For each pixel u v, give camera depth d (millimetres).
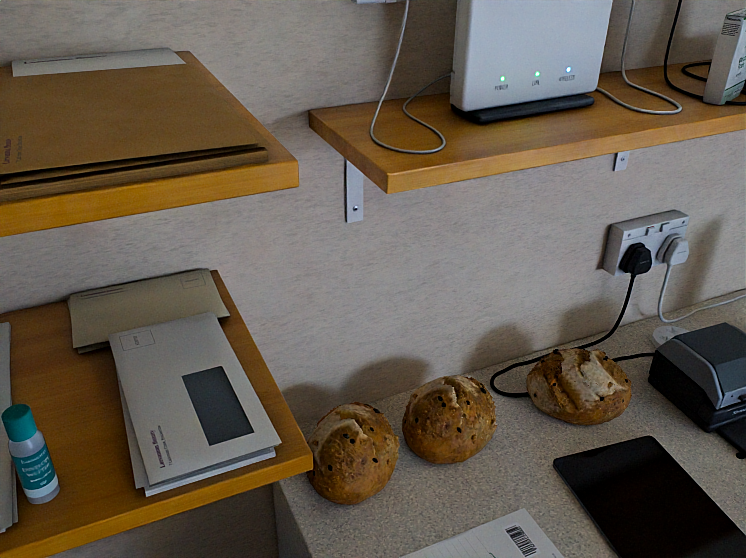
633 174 1102
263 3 732
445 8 824
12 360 697
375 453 894
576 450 1005
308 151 838
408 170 649
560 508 913
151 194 419
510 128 756
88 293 792
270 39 753
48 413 629
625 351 1214
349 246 932
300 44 770
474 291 1075
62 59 661
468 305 1085
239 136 447
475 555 847
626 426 1050
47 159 405
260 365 693
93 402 643
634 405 1091
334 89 813
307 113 813
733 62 809
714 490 942
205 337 701
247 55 751
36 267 764
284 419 625
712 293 1362
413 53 835
